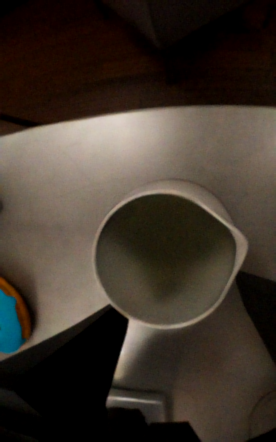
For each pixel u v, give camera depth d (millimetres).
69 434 53
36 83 1121
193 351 176
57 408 55
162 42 619
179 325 83
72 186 186
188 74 929
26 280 210
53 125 186
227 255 129
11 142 199
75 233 190
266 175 150
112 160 176
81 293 195
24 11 1105
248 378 167
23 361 58
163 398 179
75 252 192
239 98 890
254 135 149
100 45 1009
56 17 1052
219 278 120
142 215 166
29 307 213
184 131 161
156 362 185
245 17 816
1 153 203
